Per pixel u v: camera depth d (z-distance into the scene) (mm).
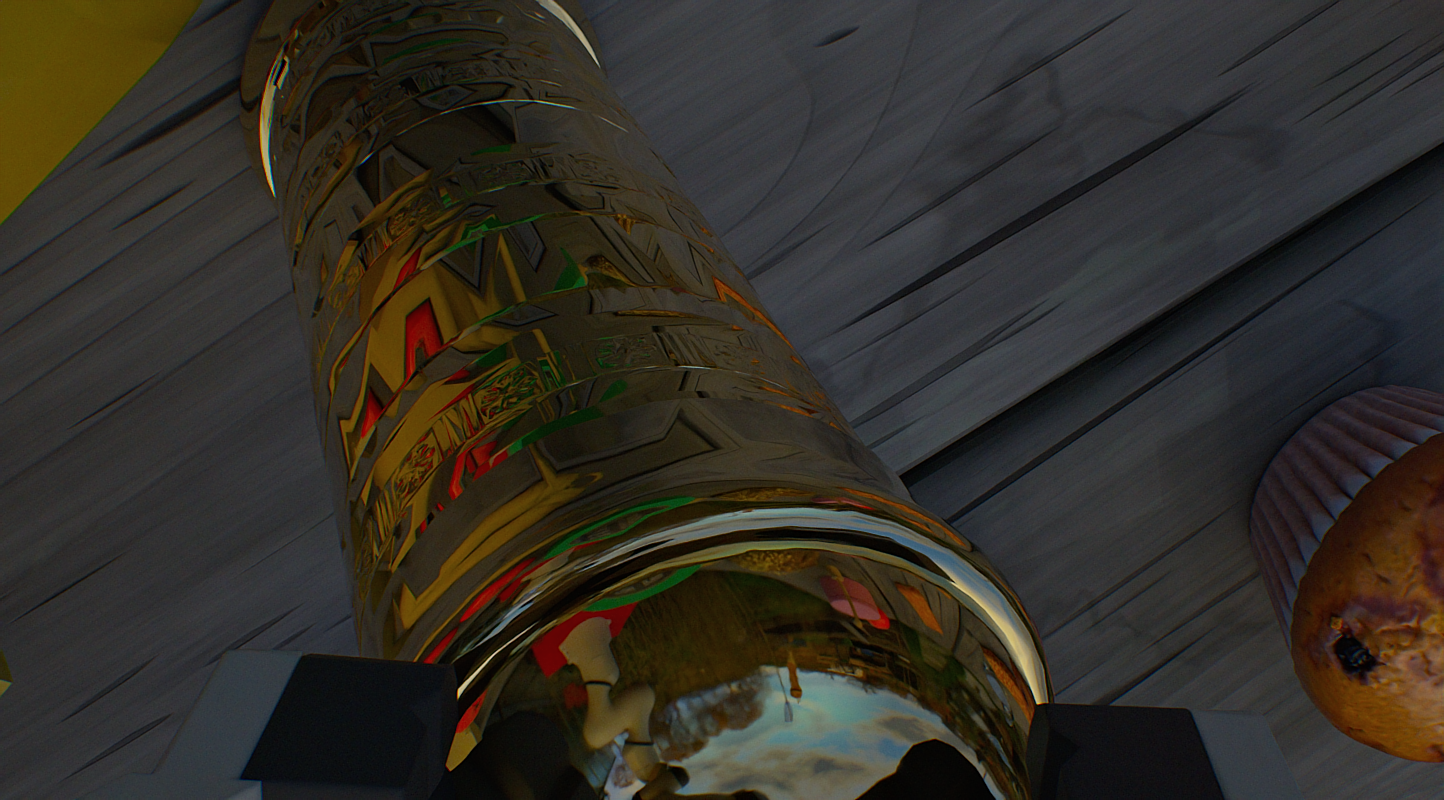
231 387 289
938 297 322
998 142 310
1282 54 319
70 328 276
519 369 150
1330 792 424
